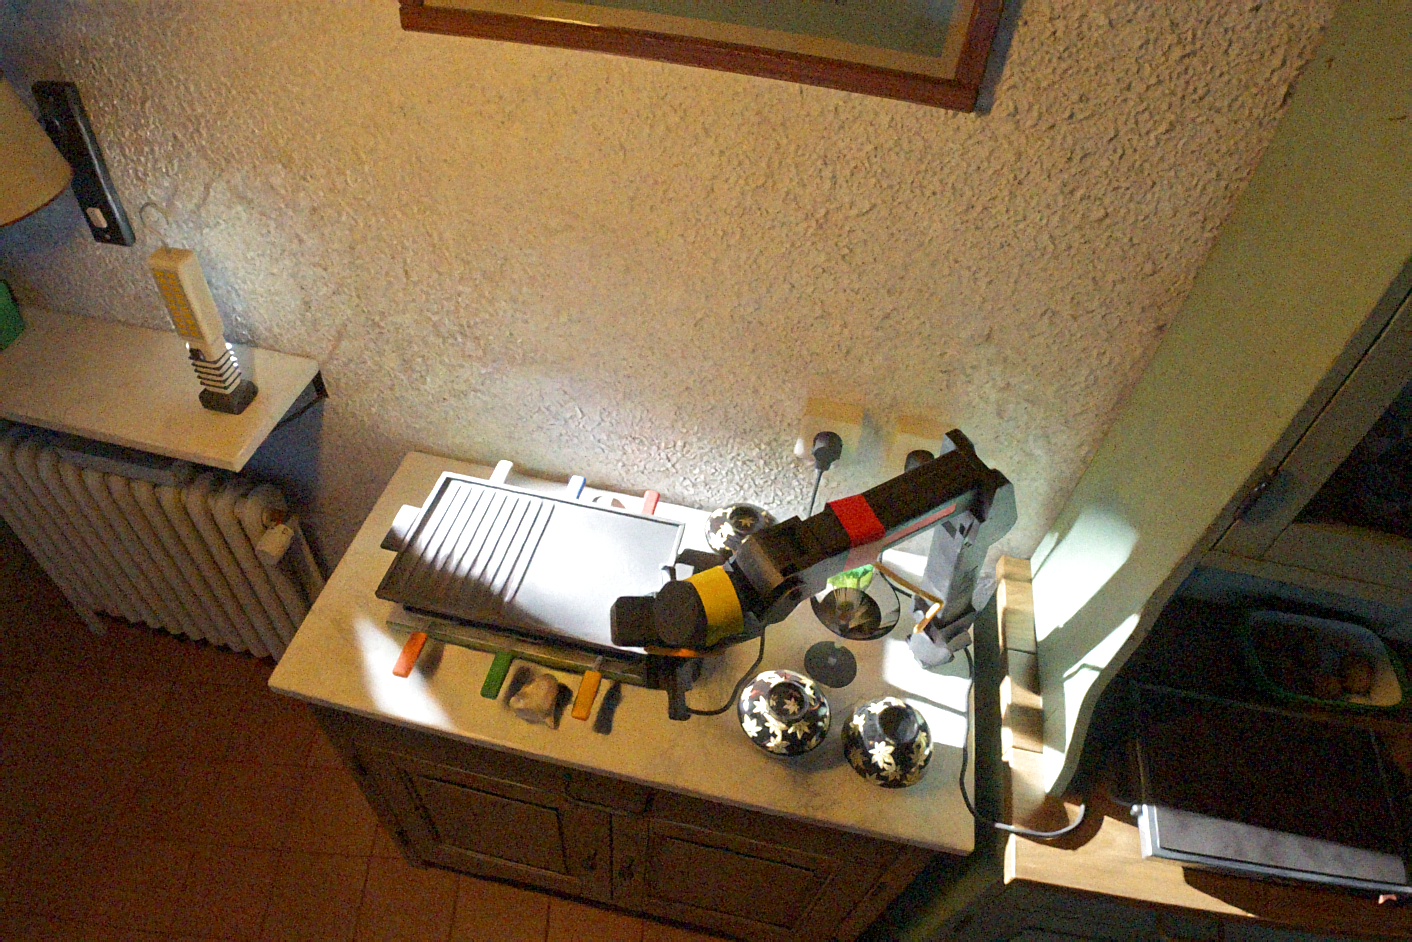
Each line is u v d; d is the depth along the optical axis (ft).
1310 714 3.659
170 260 3.292
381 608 3.857
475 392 4.177
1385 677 3.700
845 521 2.600
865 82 2.636
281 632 5.762
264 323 4.121
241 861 5.604
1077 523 3.635
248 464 5.065
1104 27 2.407
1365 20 1.990
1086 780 3.366
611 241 3.365
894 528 2.618
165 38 3.039
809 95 2.775
